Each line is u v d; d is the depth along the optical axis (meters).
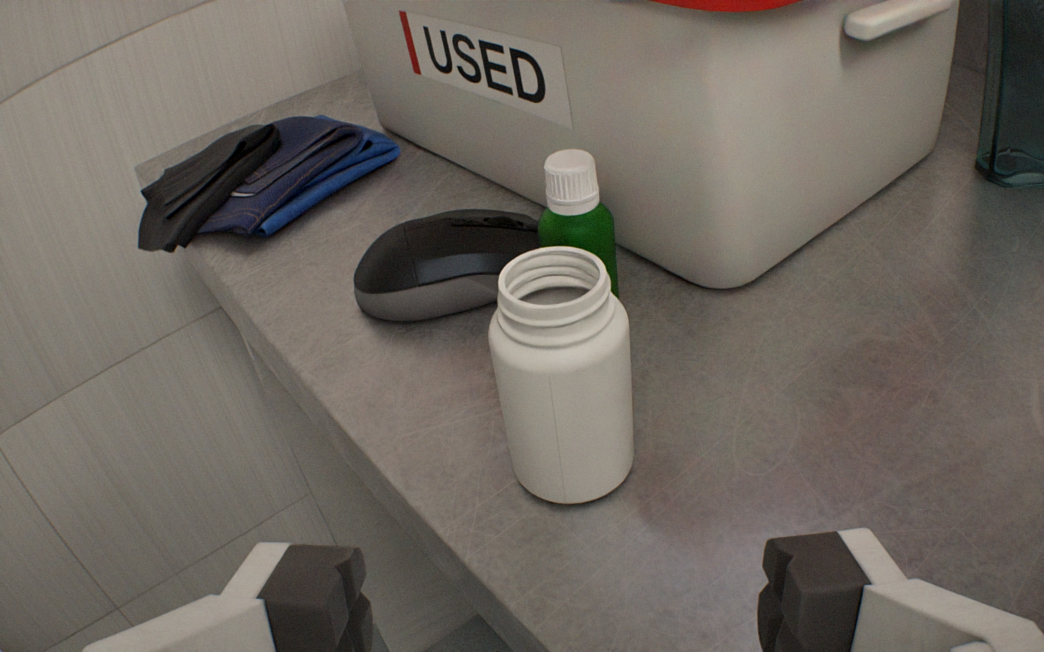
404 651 1.166
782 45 0.295
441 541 0.279
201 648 0.077
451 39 0.434
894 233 0.396
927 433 0.283
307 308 0.405
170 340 0.741
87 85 0.576
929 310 0.341
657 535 0.266
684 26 0.289
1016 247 0.373
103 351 0.695
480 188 0.487
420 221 0.393
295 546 0.099
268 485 0.903
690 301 0.369
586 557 0.262
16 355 0.629
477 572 0.263
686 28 0.289
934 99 0.429
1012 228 0.388
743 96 0.300
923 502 0.257
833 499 0.266
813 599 0.084
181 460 0.807
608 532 0.270
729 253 0.355
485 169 0.487
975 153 0.464
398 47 0.493
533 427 0.259
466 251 0.376
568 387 0.244
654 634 0.235
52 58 0.541
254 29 0.659
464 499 0.290
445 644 1.208
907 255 0.379
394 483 0.301
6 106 0.528
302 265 0.441
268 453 0.884
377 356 0.365
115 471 0.755
